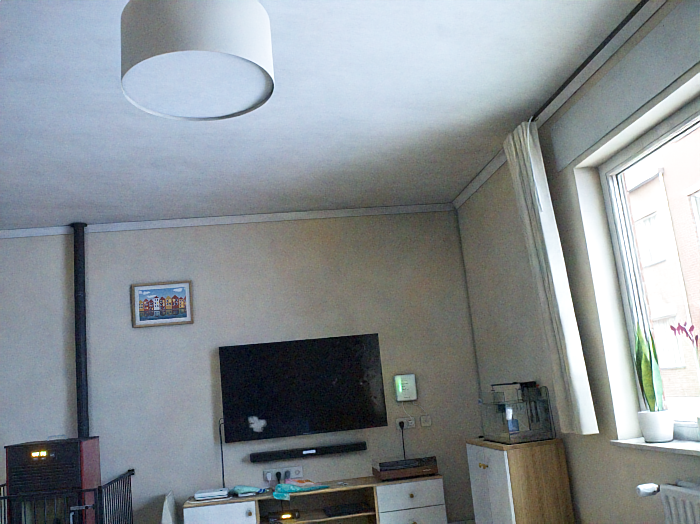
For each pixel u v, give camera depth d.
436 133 3.826
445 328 5.175
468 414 5.056
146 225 5.011
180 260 5.008
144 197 4.442
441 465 4.947
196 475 4.698
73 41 2.487
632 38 2.764
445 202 5.330
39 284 4.829
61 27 2.385
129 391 4.758
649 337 2.960
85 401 4.615
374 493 4.386
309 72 2.945
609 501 3.230
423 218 5.343
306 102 3.249
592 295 3.283
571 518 3.512
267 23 1.930
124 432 4.693
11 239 4.869
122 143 3.506
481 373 5.060
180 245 5.033
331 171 4.309
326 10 2.471
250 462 4.768
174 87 1.924
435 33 2.714
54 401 4.671
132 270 4.944
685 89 2.503
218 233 5.092
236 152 3.810
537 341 3.987
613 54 2.921
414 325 5.147
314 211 5.183
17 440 4.581
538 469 3.544
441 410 5.035
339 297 5.114
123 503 4.591
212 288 4.997
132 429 4.705
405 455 4.927
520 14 2.623
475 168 4.538
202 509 4.219
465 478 4.950
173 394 4.795
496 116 3.657
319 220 5.222
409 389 4.988
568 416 3.361
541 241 3.428
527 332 4.129
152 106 2.031
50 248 4.894
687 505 2.393
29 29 2.372
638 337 2.971
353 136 3.749
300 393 4.814
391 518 4.366
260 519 4.506
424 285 5.226
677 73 2.473
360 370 4.908
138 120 3.248
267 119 3.401
